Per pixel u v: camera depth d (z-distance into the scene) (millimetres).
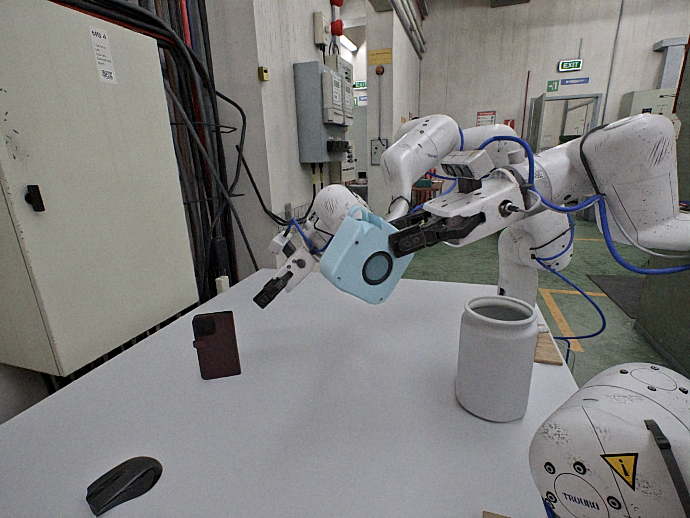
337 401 759
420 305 1218
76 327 914
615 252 382
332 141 2120
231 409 745
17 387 1052
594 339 2447
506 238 889
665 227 375
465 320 693
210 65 1557
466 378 702
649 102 5484
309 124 1999
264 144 1726
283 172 1907
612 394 279
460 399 731
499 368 650
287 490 561
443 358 904
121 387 829
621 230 385
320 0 2224
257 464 610
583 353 2286
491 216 419
